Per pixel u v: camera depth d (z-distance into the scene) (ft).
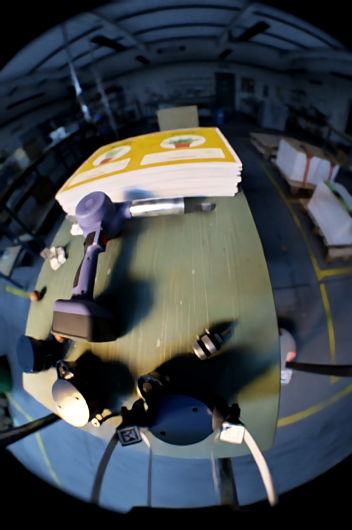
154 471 0.884
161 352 0.590
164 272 0.792
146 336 0.632
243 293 0.690
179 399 0.342
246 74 9.356
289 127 11.756
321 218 3.060
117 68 8.335
